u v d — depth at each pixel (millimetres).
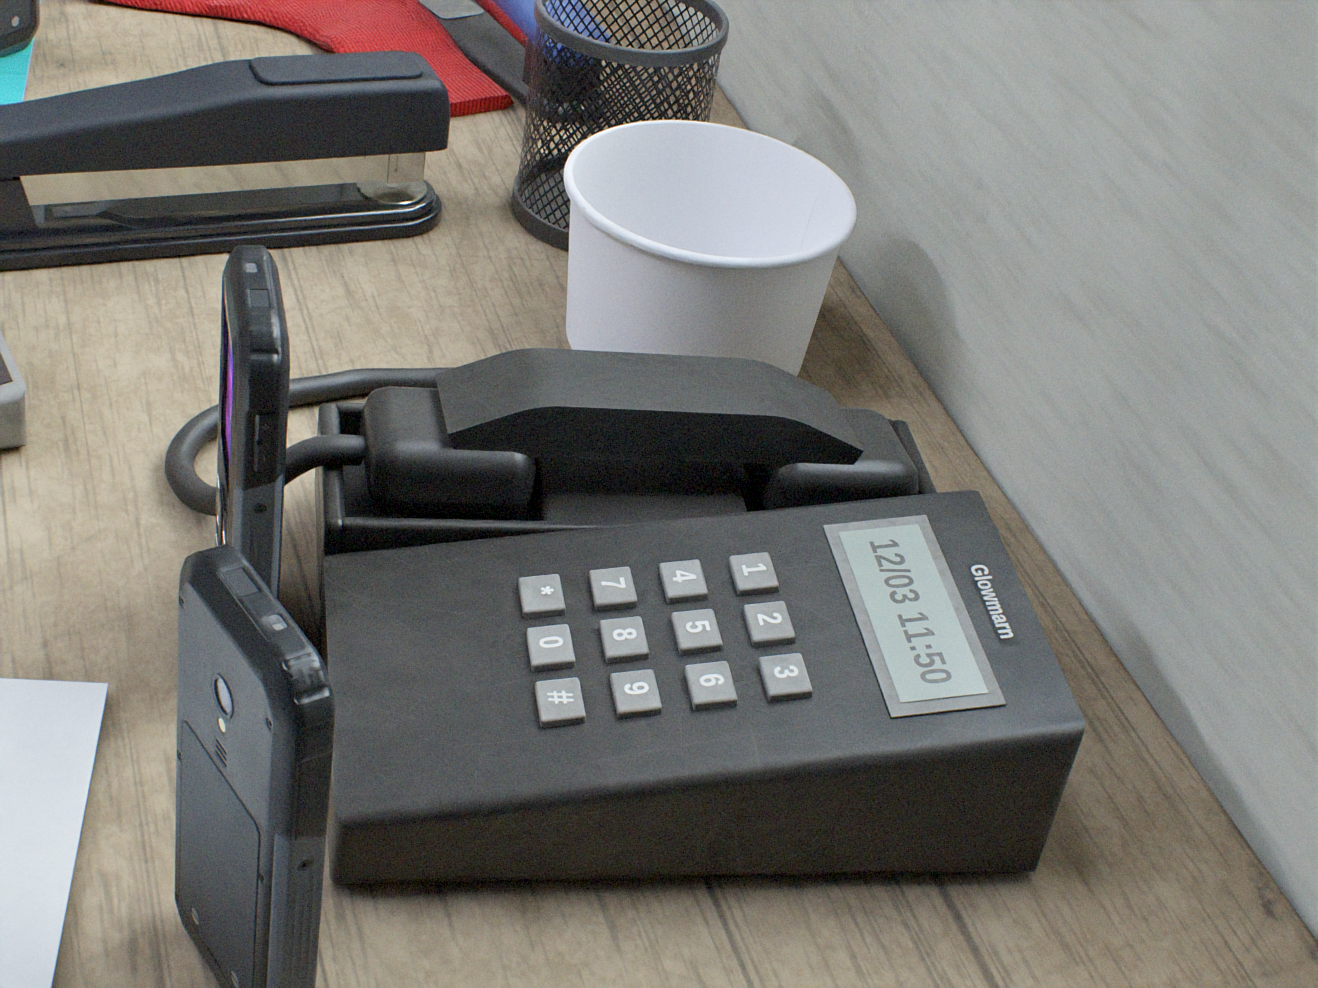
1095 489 742
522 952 576
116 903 569
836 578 646
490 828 575
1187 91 673
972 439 829
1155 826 654
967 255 824
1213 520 673
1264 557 648
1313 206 615
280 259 858
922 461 732
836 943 595
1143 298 705
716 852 595
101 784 605
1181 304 683
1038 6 760
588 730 593
